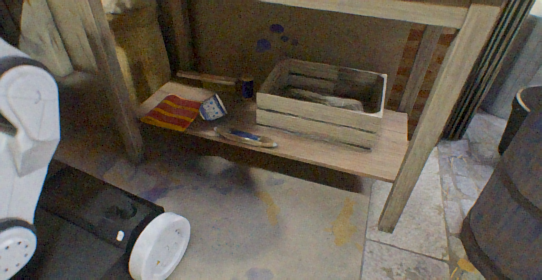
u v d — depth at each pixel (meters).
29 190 0.728
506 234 0.880
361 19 1.216
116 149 1.371
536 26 1.381
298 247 1.046
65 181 0.972
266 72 1.487
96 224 0.861
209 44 1.490
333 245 1.056
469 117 1.406
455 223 1.142
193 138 1.447
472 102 1.357
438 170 1.345
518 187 0.823
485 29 0.642
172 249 0.944
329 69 1.286
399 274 0.988
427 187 1.269
